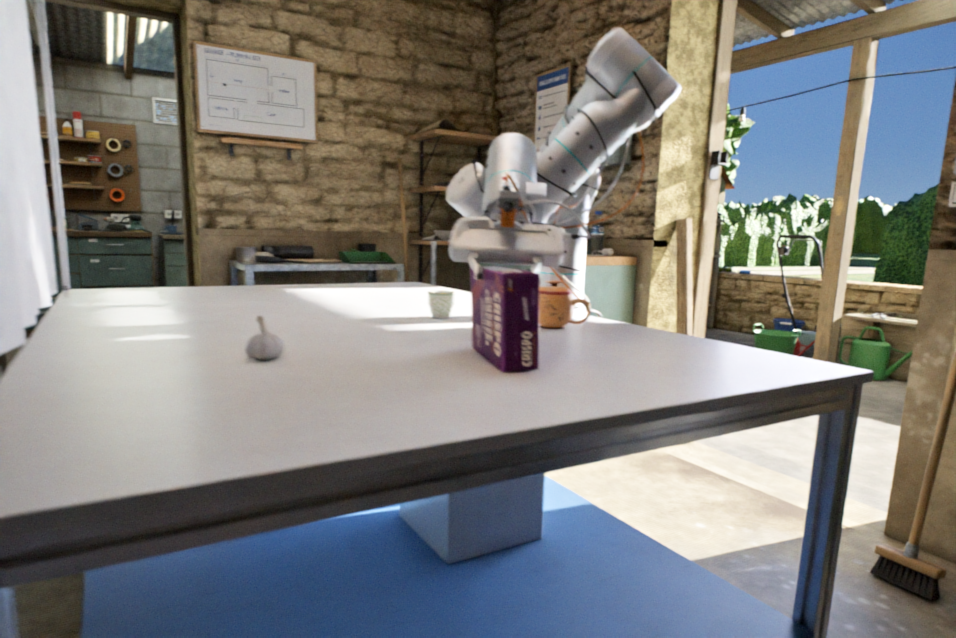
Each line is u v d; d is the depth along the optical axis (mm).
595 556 1405
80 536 513
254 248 3158
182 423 707
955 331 1832
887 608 1638
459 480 694
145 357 1050
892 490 2012
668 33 2722
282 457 611
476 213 1247
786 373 1049
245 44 3097
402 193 3576
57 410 744
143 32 5021
